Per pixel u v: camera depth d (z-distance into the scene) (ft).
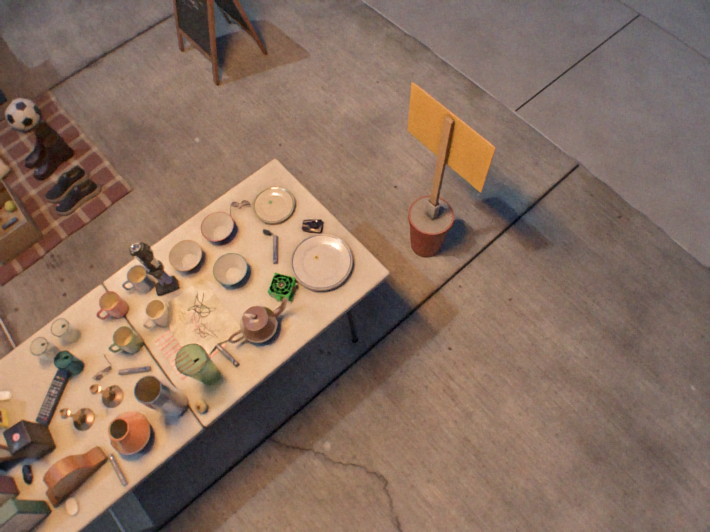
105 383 6.182
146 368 6.197
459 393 8.447
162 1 12.693
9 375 6.237
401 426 8.249
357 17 12.202
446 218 8.609
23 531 5.352
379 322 8.989
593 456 7.966
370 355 8.748
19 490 5.655
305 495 7.840
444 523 7.628
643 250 9.454
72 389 6.155
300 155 10.507
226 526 7.665
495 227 9.718
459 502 7.748
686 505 7.595
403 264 9.439
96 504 5.595
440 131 6.890
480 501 7.745
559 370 8.560
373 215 9.880
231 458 8.089
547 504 7.693
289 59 11.657
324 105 11.049
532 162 10.322
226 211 7.164
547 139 10.559
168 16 12.439
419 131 7.309
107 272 9.504
